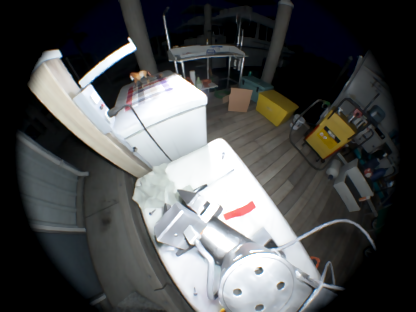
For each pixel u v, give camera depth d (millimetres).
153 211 411
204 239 114
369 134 963
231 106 1679
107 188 1033
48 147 1607
